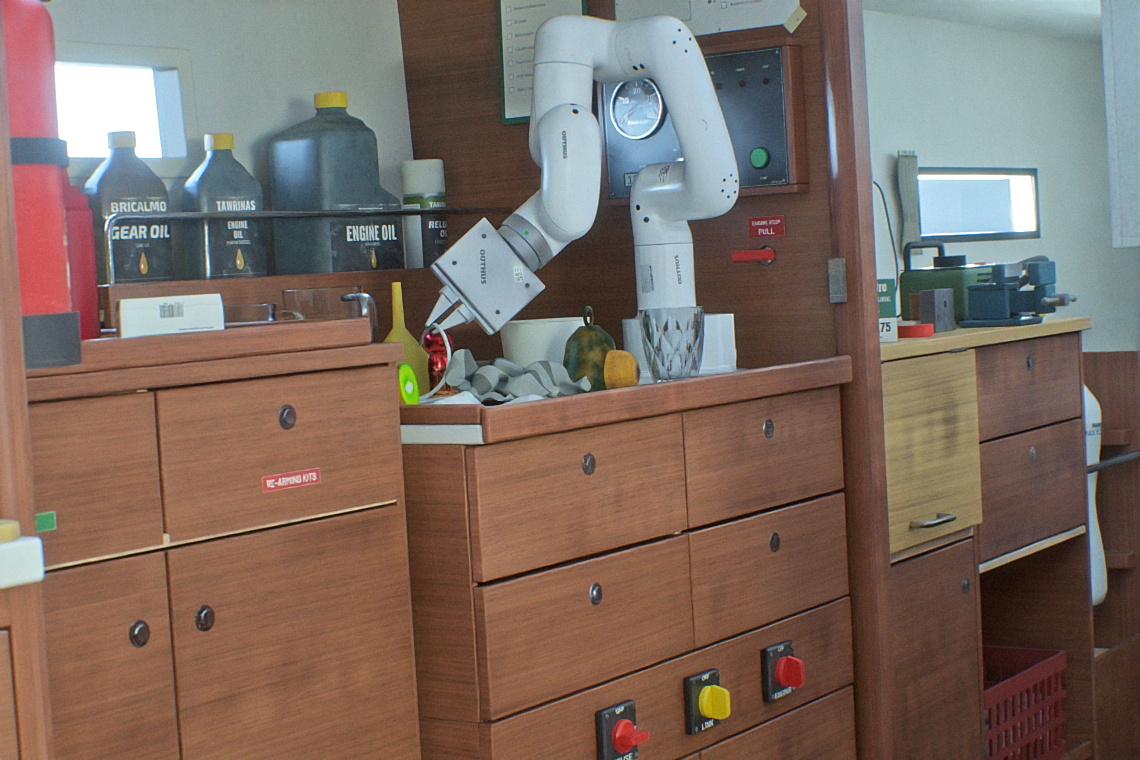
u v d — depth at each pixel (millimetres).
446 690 2170
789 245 2859
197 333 1892
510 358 2681
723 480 2535
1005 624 3778
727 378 2507
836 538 2780
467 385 2445
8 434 1404
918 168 4511
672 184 2689
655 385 2373
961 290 3575
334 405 2063
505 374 2452
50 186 1509
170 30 2829
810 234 2838
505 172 3135
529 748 2193
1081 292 5095
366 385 2104
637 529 2373
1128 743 3845
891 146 4455
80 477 1786
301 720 2015
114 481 1818
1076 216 5122
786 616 2684
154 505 1858
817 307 2841
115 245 2564
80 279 2018
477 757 2153
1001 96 4859
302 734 2016
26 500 1414
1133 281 5335
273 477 1987
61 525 1767
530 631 2198
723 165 2650
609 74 2680
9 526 1361
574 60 2613
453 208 2979
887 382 2970
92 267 2031
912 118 4532
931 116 4597
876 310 2823
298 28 3042
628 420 2371
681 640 2449
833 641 2770
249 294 2621
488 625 2137
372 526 2108
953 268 3592
